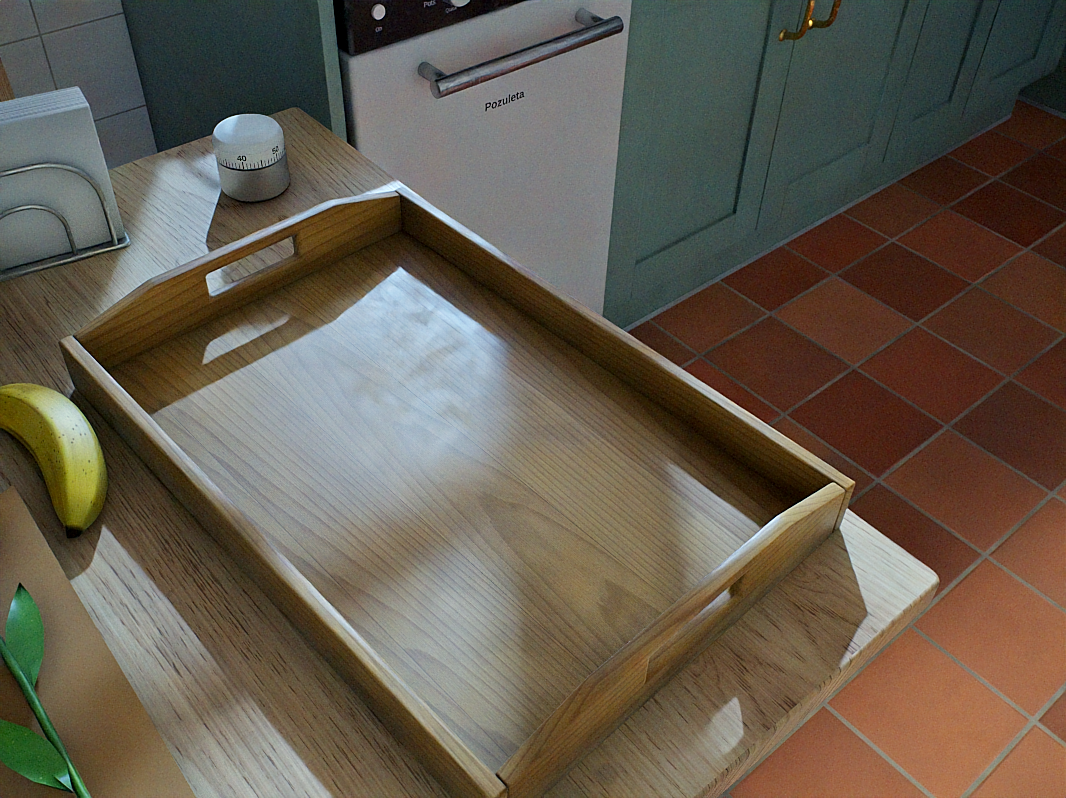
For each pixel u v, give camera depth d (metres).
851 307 2.085
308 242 0.852
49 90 1.571
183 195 0.967
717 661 0.623
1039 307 2.102
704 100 1.680
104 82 1.619
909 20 1.951
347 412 0.754
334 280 0.866
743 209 1.925
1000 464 1.783
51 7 1.509
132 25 1.572
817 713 1.432
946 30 2.082
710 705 0.602
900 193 2.396
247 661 0.614
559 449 0.734
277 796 0.556
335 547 0.666
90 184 0.865
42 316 0.836
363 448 0.729
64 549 0.670
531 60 1.268
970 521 1.689
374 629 0.622
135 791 0.551
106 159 1.689
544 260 1.598
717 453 0.735
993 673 1.486
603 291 1.748
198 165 1.005
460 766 0.524
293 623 0.629
